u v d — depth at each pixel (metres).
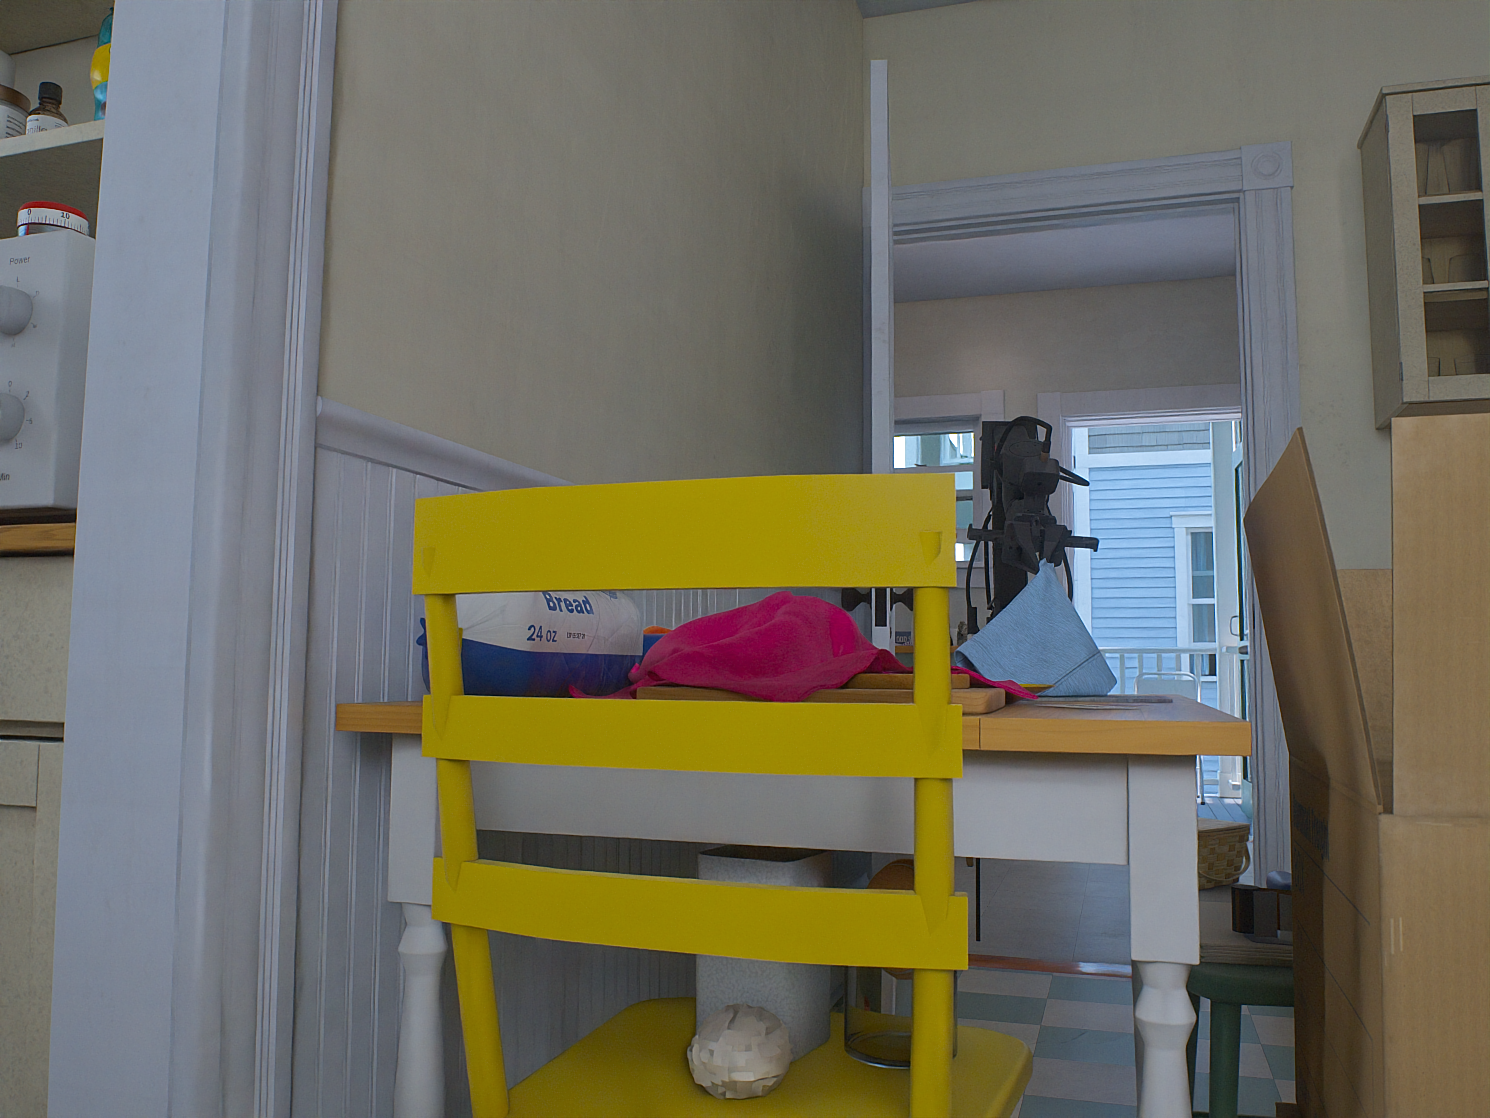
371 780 1.133
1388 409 2.811
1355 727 0.673
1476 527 0.614
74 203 1.319
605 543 0.782
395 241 1.196
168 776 0.911
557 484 1.487
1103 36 3.270
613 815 1.004
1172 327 5.786
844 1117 0.878
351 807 1.103
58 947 0.930
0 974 0.995
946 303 6.143
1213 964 1.344
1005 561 1.572
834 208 3.078
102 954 0.915
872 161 2.417
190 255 0.952
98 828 0.927
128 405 0.957
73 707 0.946
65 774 0.943
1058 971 3.081
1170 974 0.855
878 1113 0.886
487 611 1.103
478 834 1.318
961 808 0.916
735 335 2.258
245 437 0.954
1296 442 0.686
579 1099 0.909
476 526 0.828
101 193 0.988
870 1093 0.929
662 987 1.827
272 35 0.993
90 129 1.158
